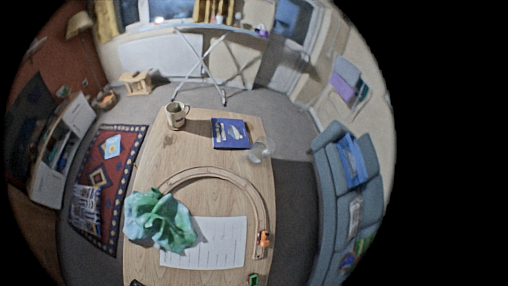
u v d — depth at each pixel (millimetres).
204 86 1508
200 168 428
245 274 221
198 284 205
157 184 400
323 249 297
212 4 543
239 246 289
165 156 460
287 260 453
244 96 1443
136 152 933
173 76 1507
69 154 784
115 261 432
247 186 396
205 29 884
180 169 435
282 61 1173
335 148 558
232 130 525
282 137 1109
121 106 1271
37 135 301
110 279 295
